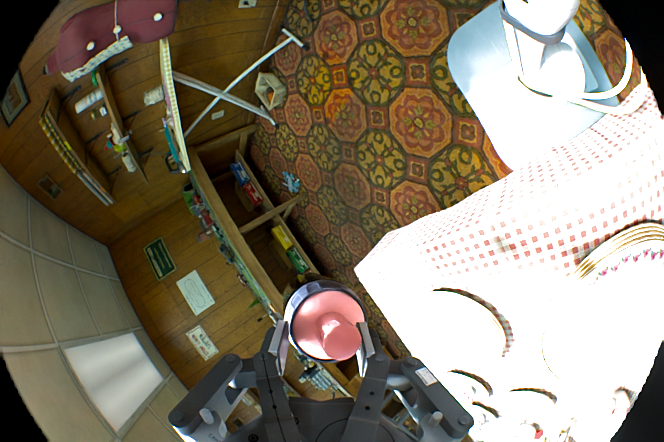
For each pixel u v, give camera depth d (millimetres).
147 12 303
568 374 120
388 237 515
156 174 1625
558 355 139
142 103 926
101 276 1309
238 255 1617
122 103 787
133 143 1126
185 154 1236
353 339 125
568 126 265
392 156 1119
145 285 1840
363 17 733
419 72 749
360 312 164
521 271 199
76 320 653
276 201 2613
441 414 65
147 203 1839
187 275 2099
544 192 146
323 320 143
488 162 739
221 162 2309
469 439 2035
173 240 2134
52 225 680
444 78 687
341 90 1112
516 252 197
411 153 1021
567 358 126
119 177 1241
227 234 1595
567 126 267
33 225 419
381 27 718
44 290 413
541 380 196
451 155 862
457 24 490
